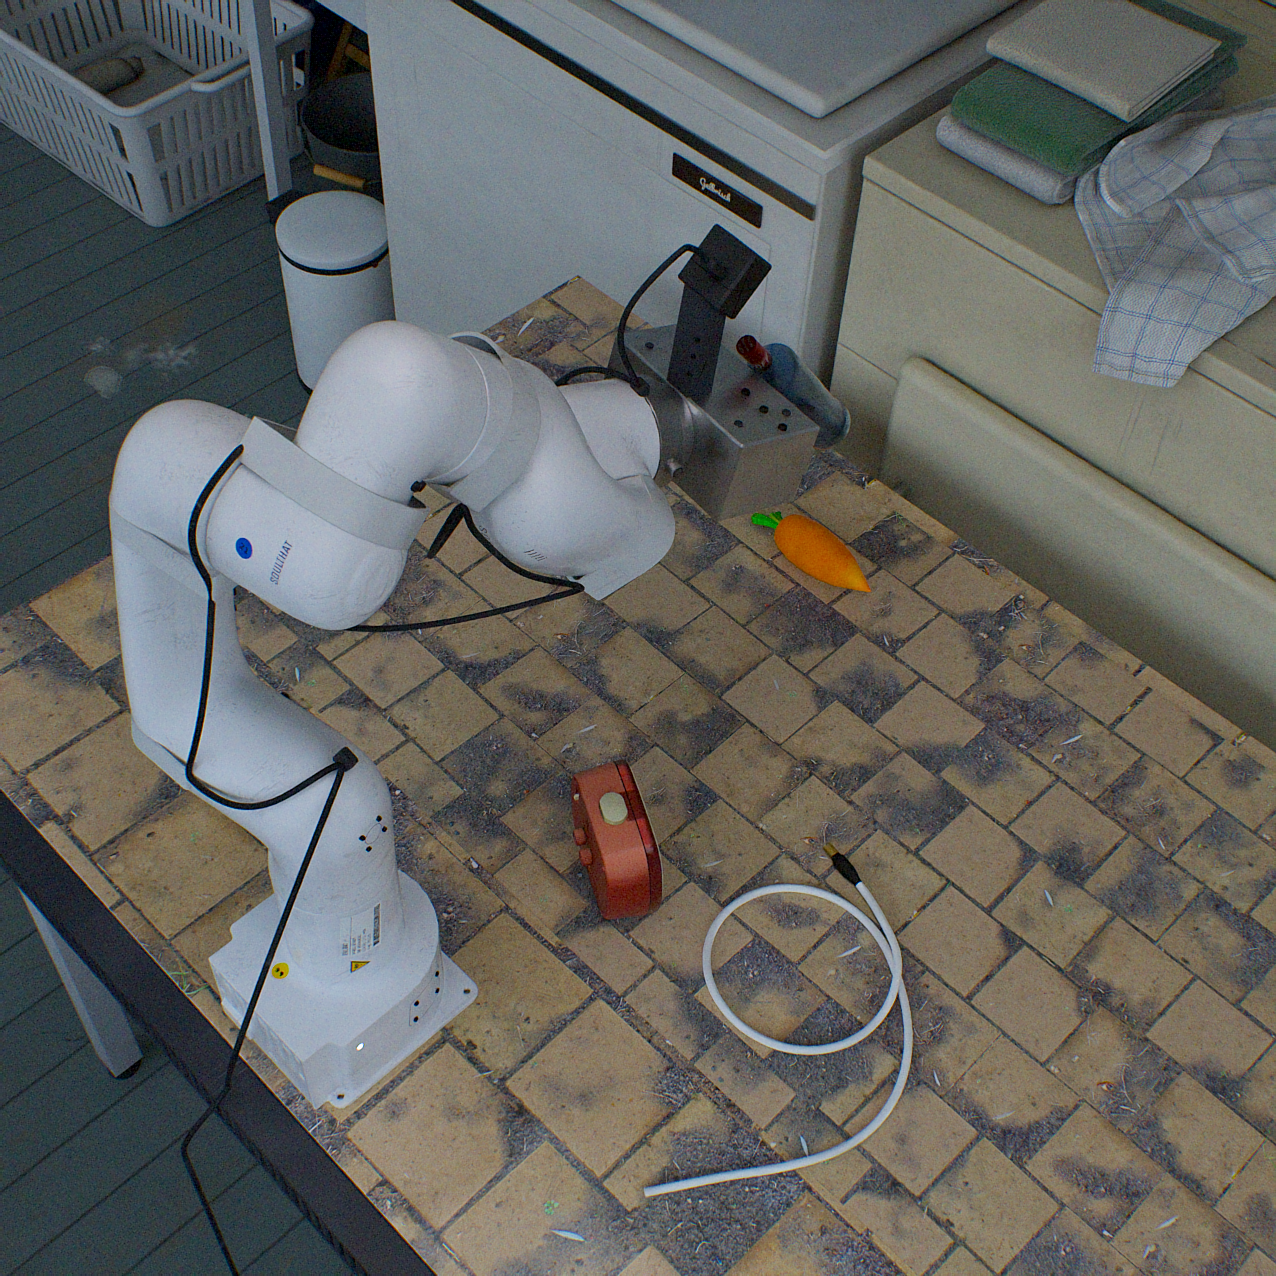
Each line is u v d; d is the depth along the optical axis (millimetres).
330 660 1409
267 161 2809
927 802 1340
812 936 1260
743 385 1151
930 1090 1185
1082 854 1314
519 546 974
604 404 1076
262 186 2985
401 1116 1161
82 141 2858
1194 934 1273
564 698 1393
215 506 879
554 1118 1164
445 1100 1169
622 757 1357
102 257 2845
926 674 1423
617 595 1466
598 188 1823
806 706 1397
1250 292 1418
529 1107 1168
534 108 1829
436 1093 1172
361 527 862
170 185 2839
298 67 3187
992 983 1240
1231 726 1401
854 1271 1105
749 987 1231
